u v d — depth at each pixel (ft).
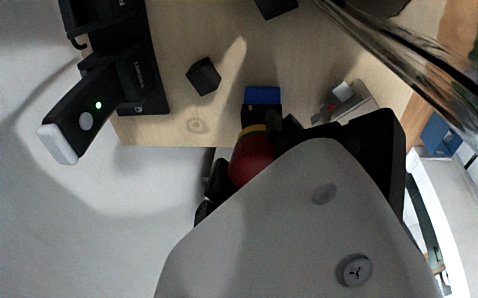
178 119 0.634
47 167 0.375
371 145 0.210
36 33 0.250
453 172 4.451
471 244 3.076
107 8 0.269
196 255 0.194
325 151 0.178
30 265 0.243
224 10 0.406
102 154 0.656
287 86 0.566
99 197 0.628
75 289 0.395
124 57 0.361
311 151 0.192
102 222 0.629
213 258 0.166
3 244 0.168
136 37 0.406
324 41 0.470
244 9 0.408
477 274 2.603
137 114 0.584
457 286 2.743
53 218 0.380
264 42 0.472
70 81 0.445
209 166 2.337
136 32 0.397
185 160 1.609
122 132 0.660
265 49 0.486
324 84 0.561
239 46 0.476
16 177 0.253
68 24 0.262
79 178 0.522
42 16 0.248
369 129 0.228
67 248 0.416
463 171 3.893
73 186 0.489
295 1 0.346
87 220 0.543
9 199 0.220
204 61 0.467
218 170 0.447
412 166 4.919
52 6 0.269
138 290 0.787
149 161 1.049
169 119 0.632
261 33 0.454
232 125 0.663
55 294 0.299
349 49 0.483
